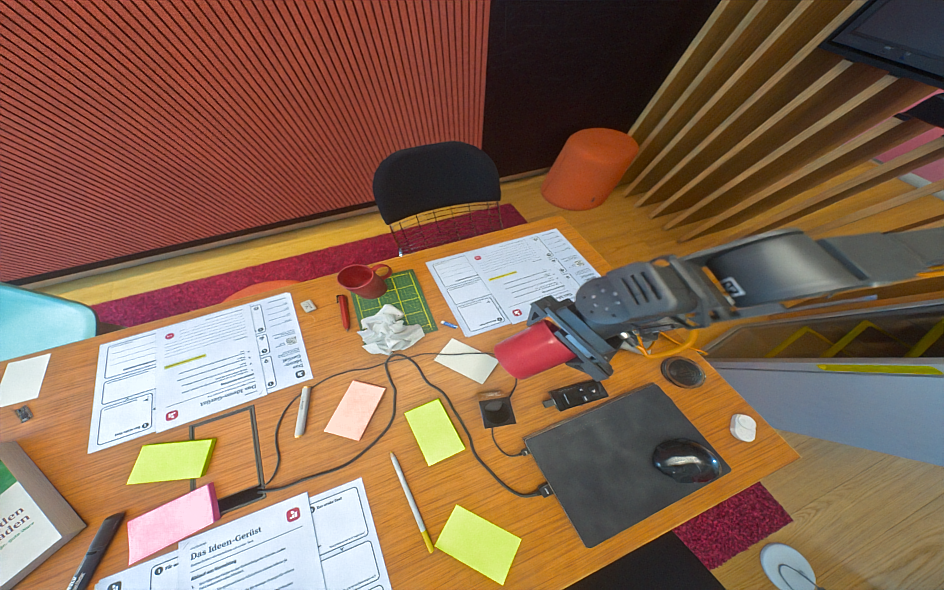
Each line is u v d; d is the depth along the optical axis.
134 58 0.681
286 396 0.488
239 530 0.392
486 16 0.844
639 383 0.508
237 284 1.399
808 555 0.903
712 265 0.195
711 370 0.522
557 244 0.679
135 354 0.523
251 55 0.749
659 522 0.404
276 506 0.407
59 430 0.456
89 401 0.480
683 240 1.564
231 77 0.780
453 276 0.625
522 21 0.891
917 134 0.975
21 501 0.388
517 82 1.095
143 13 0.622
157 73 0.724
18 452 0.435
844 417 0.786
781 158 1.070
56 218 0.999
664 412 0.465
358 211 1.654
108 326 0.891
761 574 0.878
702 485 0.413
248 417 0.470
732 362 0.987
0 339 0.821
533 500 0.416
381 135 1.119
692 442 0.426
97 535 0.375
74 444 0.446
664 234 1.635
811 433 0.916
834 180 1.920
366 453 0.445
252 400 0.484
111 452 0.441
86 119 0.762
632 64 1.197
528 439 0.441
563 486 0.410
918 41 0.694
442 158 0.701
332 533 0.393
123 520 0.398
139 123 0.813
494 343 0.544
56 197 0.931
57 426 0.459
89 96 0.722
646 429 0.451
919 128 0.905
